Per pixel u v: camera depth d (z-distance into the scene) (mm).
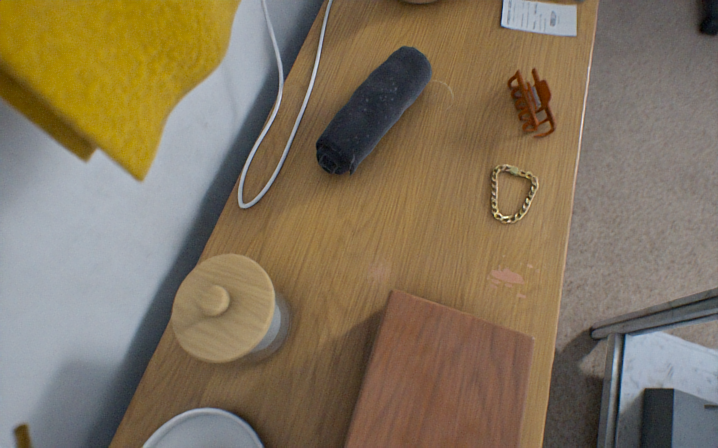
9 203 257
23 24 144
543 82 459
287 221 443
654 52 1510
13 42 143
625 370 956
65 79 165
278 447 359
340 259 424
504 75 511
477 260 419
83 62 172
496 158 465
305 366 385
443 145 474
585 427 1045
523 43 530
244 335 305
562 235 427
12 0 139
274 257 427
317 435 362
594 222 1259
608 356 1001
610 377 966
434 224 436
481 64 519
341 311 403
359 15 558
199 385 381
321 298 409
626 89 1449
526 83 461
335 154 422
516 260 418
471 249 424
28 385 309
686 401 837
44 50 154
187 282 322
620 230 1246
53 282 306
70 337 337
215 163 484
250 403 374
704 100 1421
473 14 553
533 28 539
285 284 416
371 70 520
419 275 415
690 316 771
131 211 367
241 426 350
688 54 1502
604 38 1544
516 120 484
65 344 334
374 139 435
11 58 144
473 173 458
